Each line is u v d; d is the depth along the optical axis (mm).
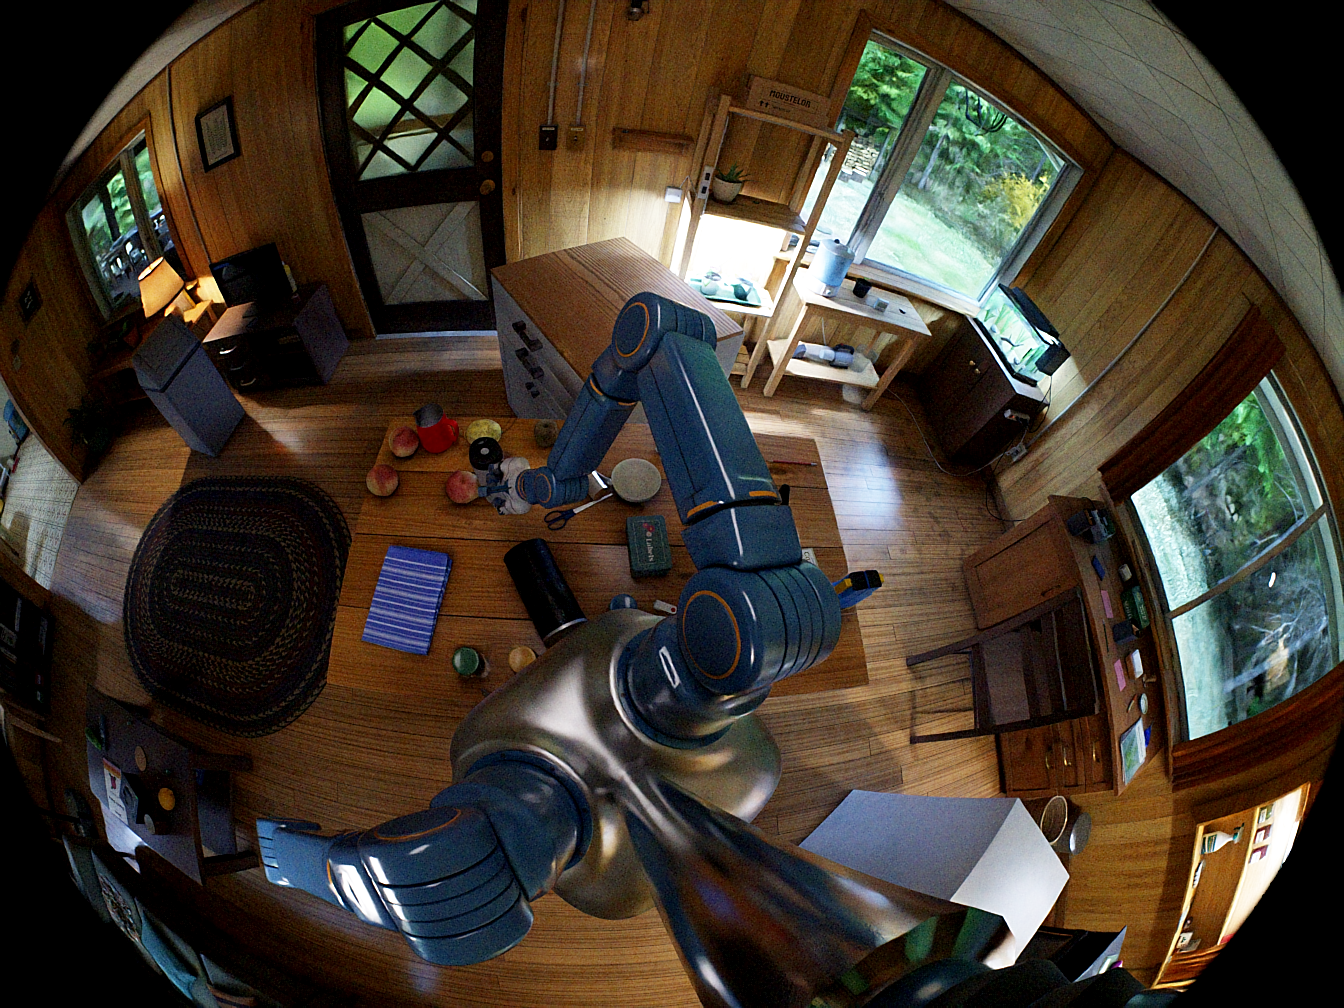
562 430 610
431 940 163
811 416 2393
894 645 1789
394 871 180
